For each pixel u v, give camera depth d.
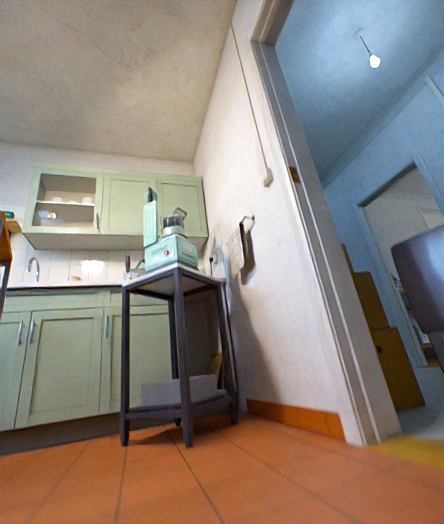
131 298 1.798
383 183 3.192
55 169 2.307
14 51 1.928
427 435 0.801
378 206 4.943
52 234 2.096
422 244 1.186
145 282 1.418
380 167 3.245
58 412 1.429
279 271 1.279
